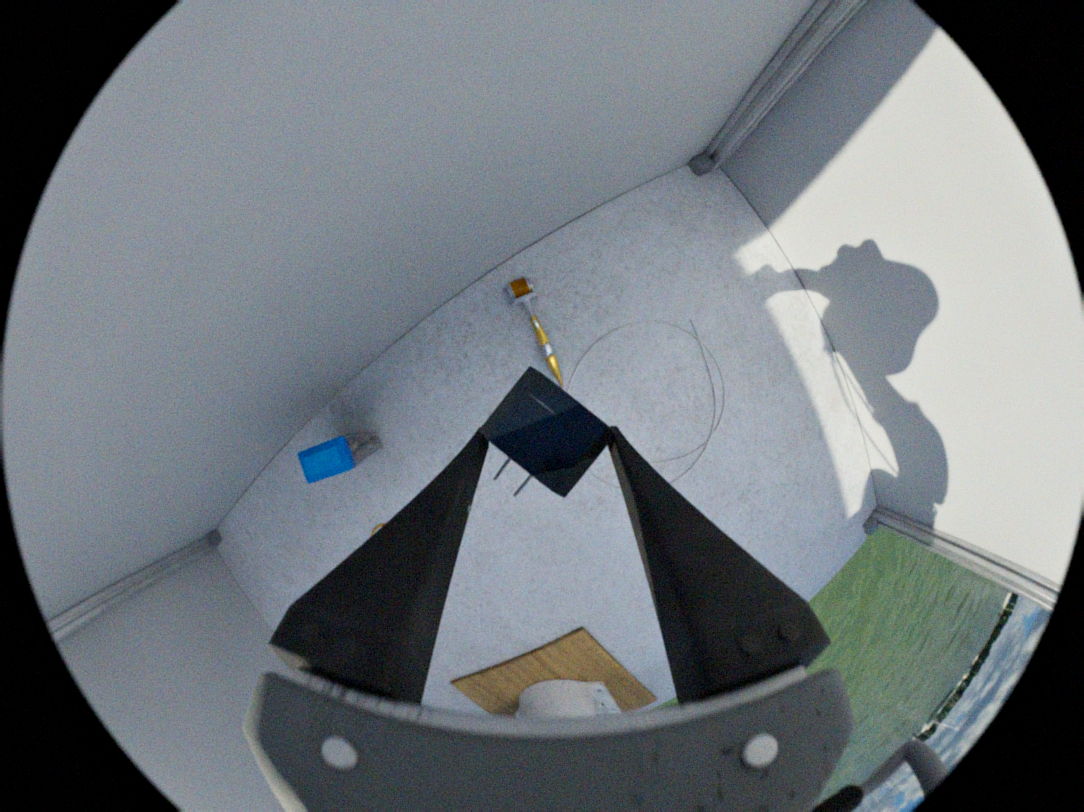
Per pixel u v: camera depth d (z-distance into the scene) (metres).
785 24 0.095
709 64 0.173
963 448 0.199
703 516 0.084
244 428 0.298
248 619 0.435
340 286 0.243
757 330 0.446
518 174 0.257
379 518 0.460
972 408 0.171
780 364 0.449
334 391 0.437
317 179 0.129
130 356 0.086
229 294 0.144
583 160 0.288
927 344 0.234
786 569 0.471
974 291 0.118
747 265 0.440
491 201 0.278
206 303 0.130
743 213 0.434
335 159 0.126
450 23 0.078
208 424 0.224
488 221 0.311
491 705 0.473
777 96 0.217
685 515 0.085
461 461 0.118
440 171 0.196
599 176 0.343
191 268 0.100
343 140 0.117
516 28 0.097
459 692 0.483
